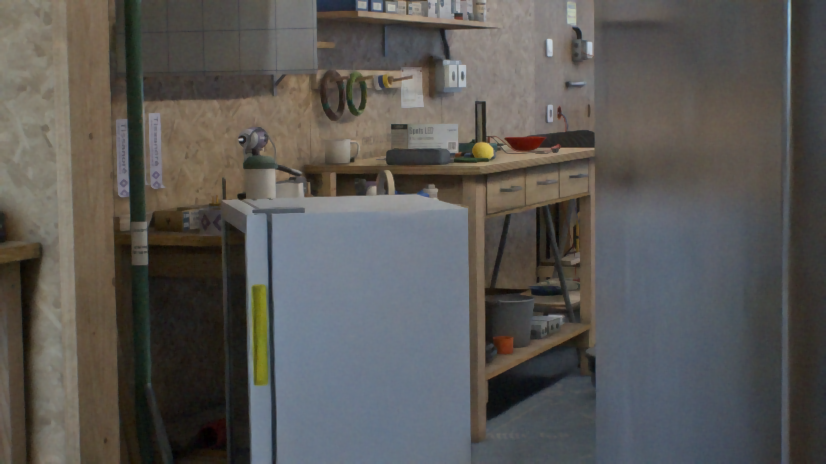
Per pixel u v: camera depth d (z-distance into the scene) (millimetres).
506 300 6000
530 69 7534
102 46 2934
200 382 4784
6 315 2841
